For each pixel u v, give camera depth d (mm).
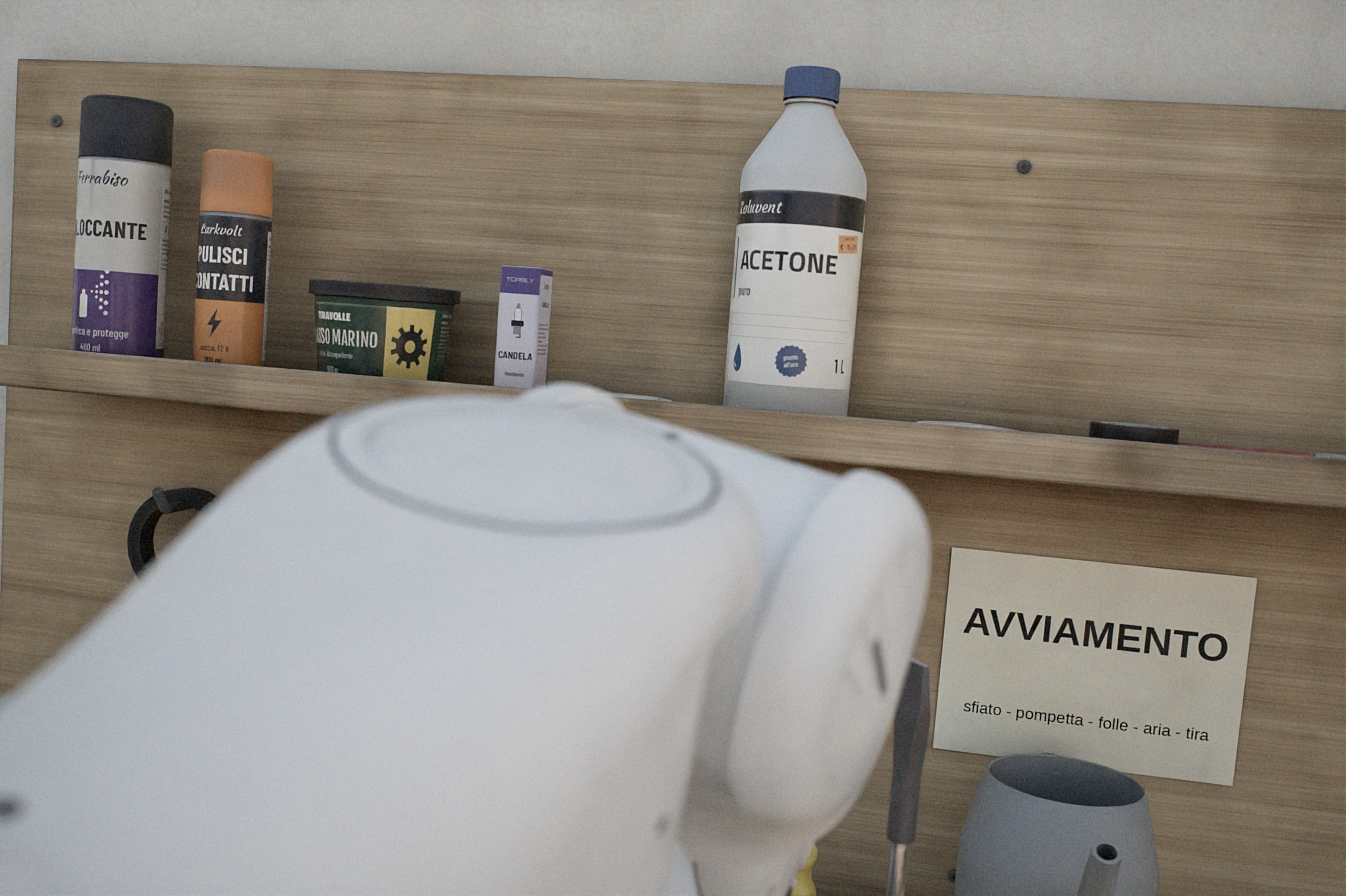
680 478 218
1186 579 906
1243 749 908
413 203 998
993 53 934
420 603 167
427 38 1014
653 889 224
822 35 956
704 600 192
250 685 149
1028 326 916
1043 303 913
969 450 802
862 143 929
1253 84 901
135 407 1056
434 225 996
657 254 964
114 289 951
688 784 293
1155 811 923
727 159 949
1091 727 926
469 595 170
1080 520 919
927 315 929
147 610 164
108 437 1062
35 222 1062
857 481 263
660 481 215
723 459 274
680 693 209
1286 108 874
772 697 241
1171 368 900
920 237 926
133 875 123
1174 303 896
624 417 291
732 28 968
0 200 1097
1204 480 777
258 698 148
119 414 1059
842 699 251
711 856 329
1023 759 866
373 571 172
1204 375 896
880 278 934
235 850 131
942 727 946
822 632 241
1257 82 901
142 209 955
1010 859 782
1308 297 879
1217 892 918
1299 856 906
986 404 926
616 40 986
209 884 127
